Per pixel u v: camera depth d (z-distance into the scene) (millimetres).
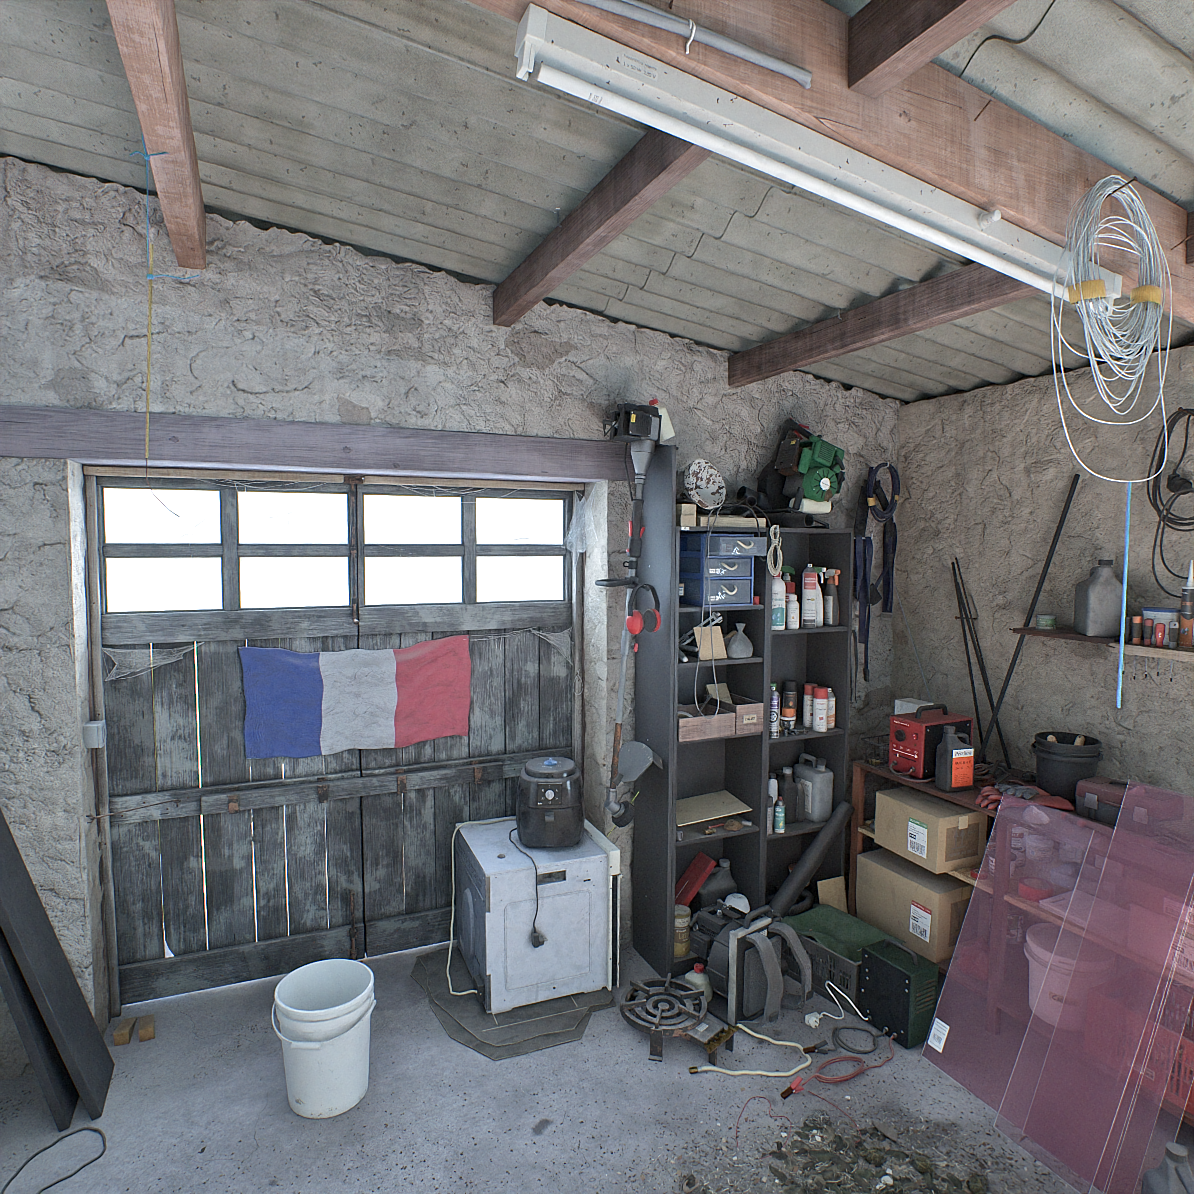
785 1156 2229
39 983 2257
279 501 3072
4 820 2408
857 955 3131
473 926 3060
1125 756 2945
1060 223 1670
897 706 3508
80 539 2650
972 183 1551
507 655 3504
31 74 1887
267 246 2693
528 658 3547
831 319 2872
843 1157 2229
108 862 2831
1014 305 2639
